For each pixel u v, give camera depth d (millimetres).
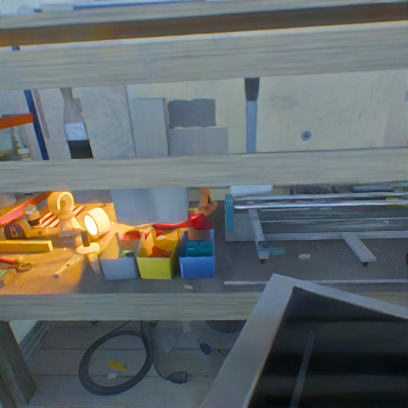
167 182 642
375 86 2680
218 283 793
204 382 1078
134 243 959
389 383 415
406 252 886
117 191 736
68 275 861
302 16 533
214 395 410
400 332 496
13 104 2919
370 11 523
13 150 2874
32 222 1148
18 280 850
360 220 1019
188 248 894
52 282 833
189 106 2820
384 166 606
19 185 661
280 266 851
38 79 569
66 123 654
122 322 1374
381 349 467
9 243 995
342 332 502
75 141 670
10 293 797
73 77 564
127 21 497
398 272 799
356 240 898
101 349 1243
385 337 488
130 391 1060
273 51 531
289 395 406
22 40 624
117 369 1145
